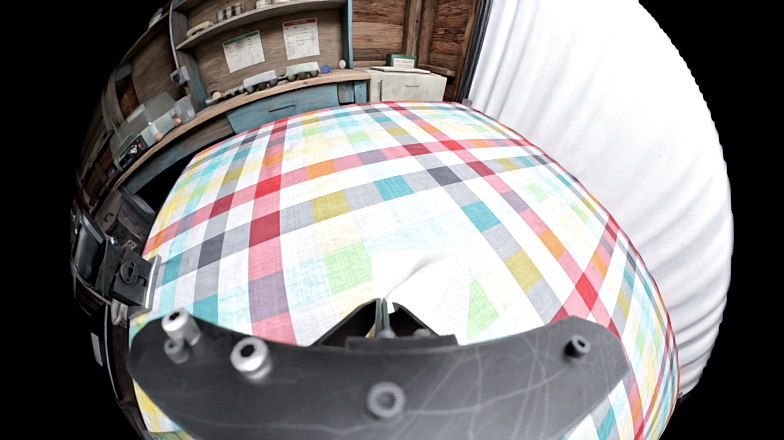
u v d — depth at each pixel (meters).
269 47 0.520
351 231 0.226
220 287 0.156
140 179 0.261
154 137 0.235
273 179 0.280
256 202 0.244
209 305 0.140
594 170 0.362
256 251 0.194
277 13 0.354
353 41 0.761
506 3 0.264
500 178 0.339
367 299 0.178
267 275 0.178
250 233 0.208
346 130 0.413
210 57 0.346
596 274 0.214
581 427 0.073
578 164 0.408
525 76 0.423
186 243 0.180
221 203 0.237
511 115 0.568
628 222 0.288
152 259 0.132
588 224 0.295
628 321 0.153
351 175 0.295
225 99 0.476
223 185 0.267
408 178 0.301
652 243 0.216
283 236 0.212
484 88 0.612
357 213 0.245
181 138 0.338
